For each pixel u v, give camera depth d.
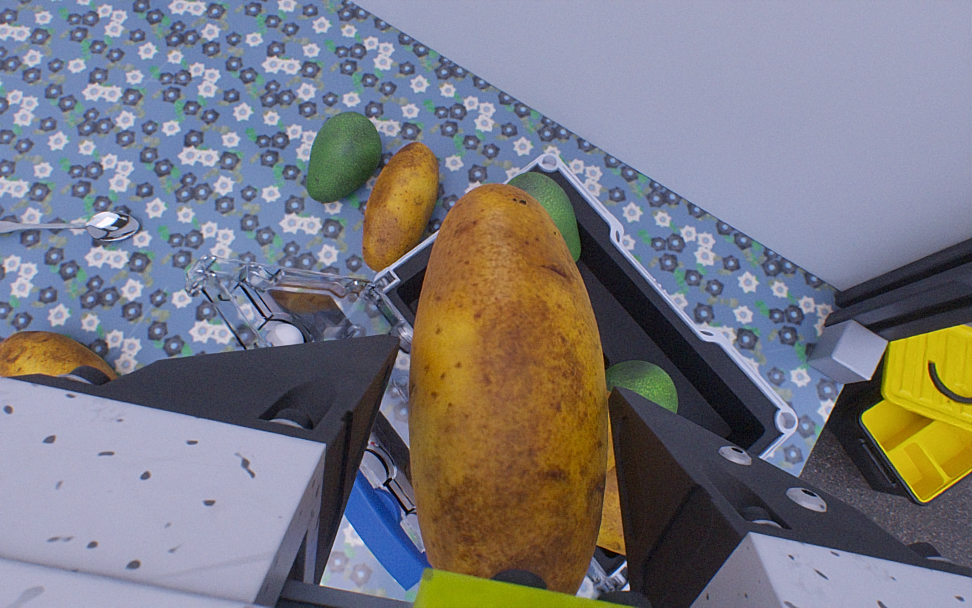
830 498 0.090
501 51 0.467
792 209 0.423
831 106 0.327
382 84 0.517
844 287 0.467
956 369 1.114
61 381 0.065
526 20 0.417
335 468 0.079
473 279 0.124
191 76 0.515
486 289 0.122
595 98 0.447
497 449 0.109
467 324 0.119
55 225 0.461
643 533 0.097
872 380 1.264
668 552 0.088
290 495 0.056
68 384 0.065
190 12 0.532
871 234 0.396
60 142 0.494
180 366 0.079
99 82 0.511
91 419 0.058
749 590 0.065
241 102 0.509
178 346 0.451
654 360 0.452
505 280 0.123
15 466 0.052
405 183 0.422
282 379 0.083
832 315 0.460
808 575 0.064
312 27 0.531
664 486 0.093
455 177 0.494
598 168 0.500
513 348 0.116
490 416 0.111
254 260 0.471
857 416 1.095
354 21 0.534
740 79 0.349
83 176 0.487
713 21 0.325
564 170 0.439
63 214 0.477
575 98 0.463
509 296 0.121
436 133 0.505
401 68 0.522
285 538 0.053
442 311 0.124
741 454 0.098
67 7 0.531
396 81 0.518
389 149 0.500
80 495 0.051
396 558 0.216
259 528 0.052
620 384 0.341
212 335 0.453
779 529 0.073
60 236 0.472
